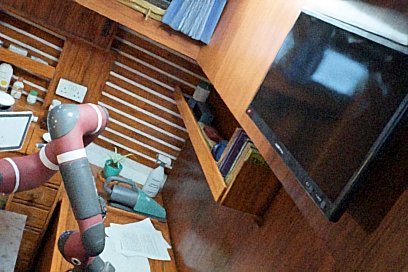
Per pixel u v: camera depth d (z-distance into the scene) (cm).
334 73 75.9
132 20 174.4
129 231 209.2
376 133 61.8
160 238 215.3
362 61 69.9
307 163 74.4
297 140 79.5
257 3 137.6
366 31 71.8
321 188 68.9
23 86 232.4
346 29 77.0
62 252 139.3
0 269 158.7
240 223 161.8
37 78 236.8
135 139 250.1
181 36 176.7
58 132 130.1
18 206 203.8
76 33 212.8
